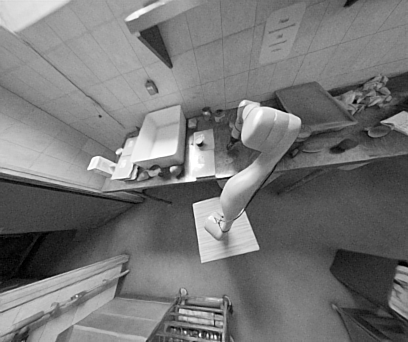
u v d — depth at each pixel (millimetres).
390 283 689
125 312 1098
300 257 1177
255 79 823
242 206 314
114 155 1559
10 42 612
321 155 627
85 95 865
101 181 1355
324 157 618
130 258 1572
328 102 709
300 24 597
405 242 1058
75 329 961
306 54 708
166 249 1518
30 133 891
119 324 971
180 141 809
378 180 1328
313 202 1377
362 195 1297
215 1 524
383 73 822
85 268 1161
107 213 1734
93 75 762
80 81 790
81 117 1050
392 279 691
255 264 1235
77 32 591
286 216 1374
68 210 1310
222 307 1033
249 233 649
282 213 1399
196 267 1346
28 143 876
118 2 516
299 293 1064
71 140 1130
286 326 993
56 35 597
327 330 935
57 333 899
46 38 605
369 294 753
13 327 704
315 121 666
